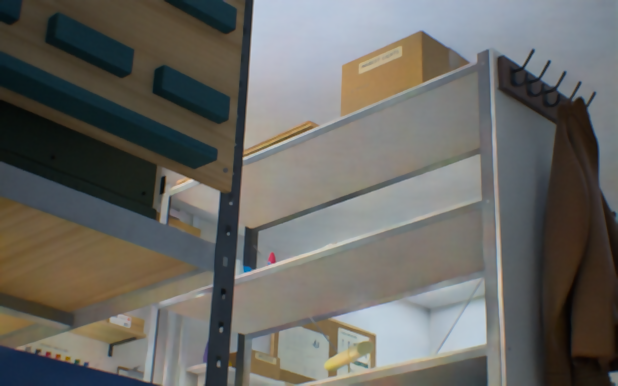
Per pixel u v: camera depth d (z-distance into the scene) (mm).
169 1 1646
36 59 1447
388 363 7264
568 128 2859
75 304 1822
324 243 6712
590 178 2770
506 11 4438
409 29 4577
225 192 1637
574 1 4361
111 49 1515
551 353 2567
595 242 2657
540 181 2875
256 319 3648
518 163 2821
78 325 1845
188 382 6026
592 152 2827
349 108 3280
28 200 1396
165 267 1654
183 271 1666
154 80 1584
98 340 5675
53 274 1696
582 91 4985
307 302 3479
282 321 3658
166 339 5989
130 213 1508
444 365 2733
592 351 2524
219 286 1584
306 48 4735
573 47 4660
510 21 4501
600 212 2723
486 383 2869
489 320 2600
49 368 1419
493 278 2634
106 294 1772
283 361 6571
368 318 7249
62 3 1506
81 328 5501
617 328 2666
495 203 2707
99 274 1690
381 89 3214
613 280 2599
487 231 2695
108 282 1721
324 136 3316
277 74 4937
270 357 6248
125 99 1538
